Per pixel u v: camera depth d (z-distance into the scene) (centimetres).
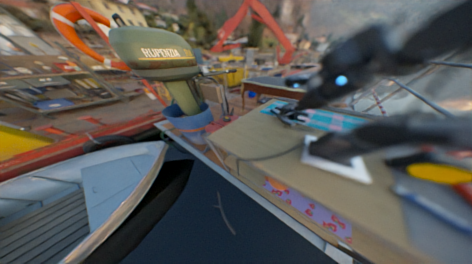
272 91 130.7
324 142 20.3
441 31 8.6
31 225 102.9
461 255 12.7
